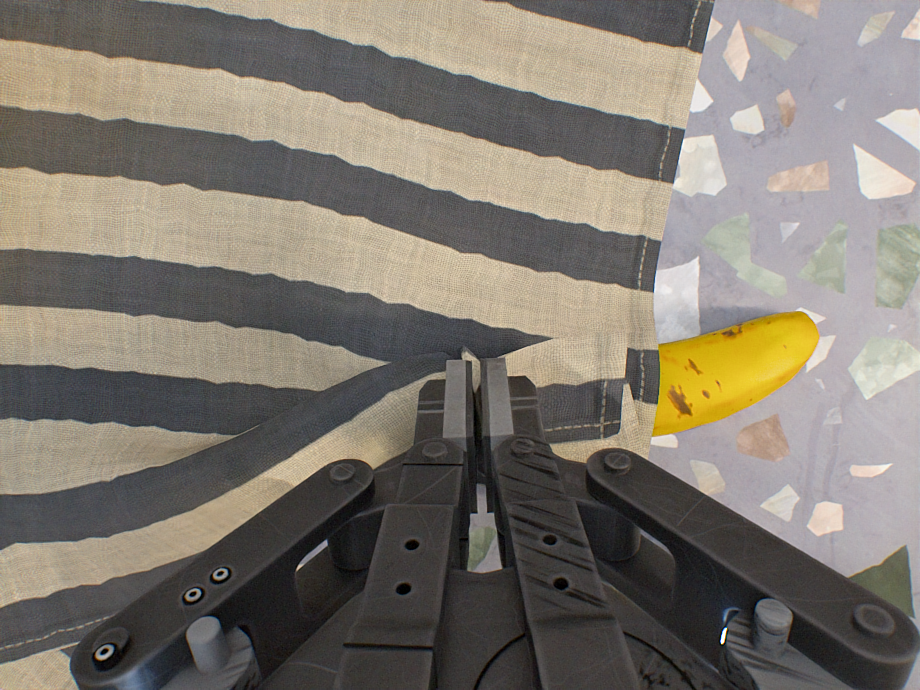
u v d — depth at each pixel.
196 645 0.102
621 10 0.228
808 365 0.243
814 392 0.244
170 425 0.227
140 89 0.221
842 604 0.100
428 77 0.227
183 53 0.221
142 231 0.224
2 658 0.230
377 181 0.226
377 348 0.211
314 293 0.216
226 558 0.116
